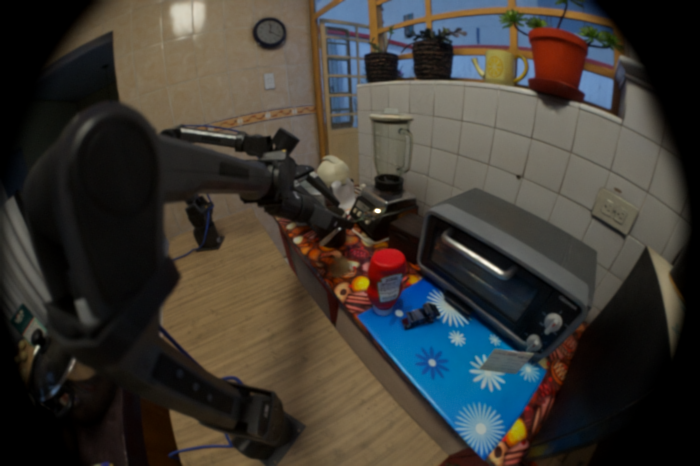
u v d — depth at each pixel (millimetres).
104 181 50
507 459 183
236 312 488
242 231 797
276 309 497
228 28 845
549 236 344
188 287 556
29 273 300
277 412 207
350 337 542
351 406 314
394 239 623
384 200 662
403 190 712
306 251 674
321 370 374
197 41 795
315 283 761
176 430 241
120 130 53
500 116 436
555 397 238
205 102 1046
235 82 1081
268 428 171
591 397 130
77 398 145
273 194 310
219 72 989
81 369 180
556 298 250
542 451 138
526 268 291
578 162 304
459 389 313
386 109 557
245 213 922
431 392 318
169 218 1253
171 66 796
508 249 318
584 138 268
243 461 223
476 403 283
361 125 944
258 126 1323
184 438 232
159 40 651
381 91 753
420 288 526
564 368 277
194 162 131
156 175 80
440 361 365
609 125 199
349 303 504
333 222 445
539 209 438
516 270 305
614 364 123
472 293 418
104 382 226
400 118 528
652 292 100
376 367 463
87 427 146
